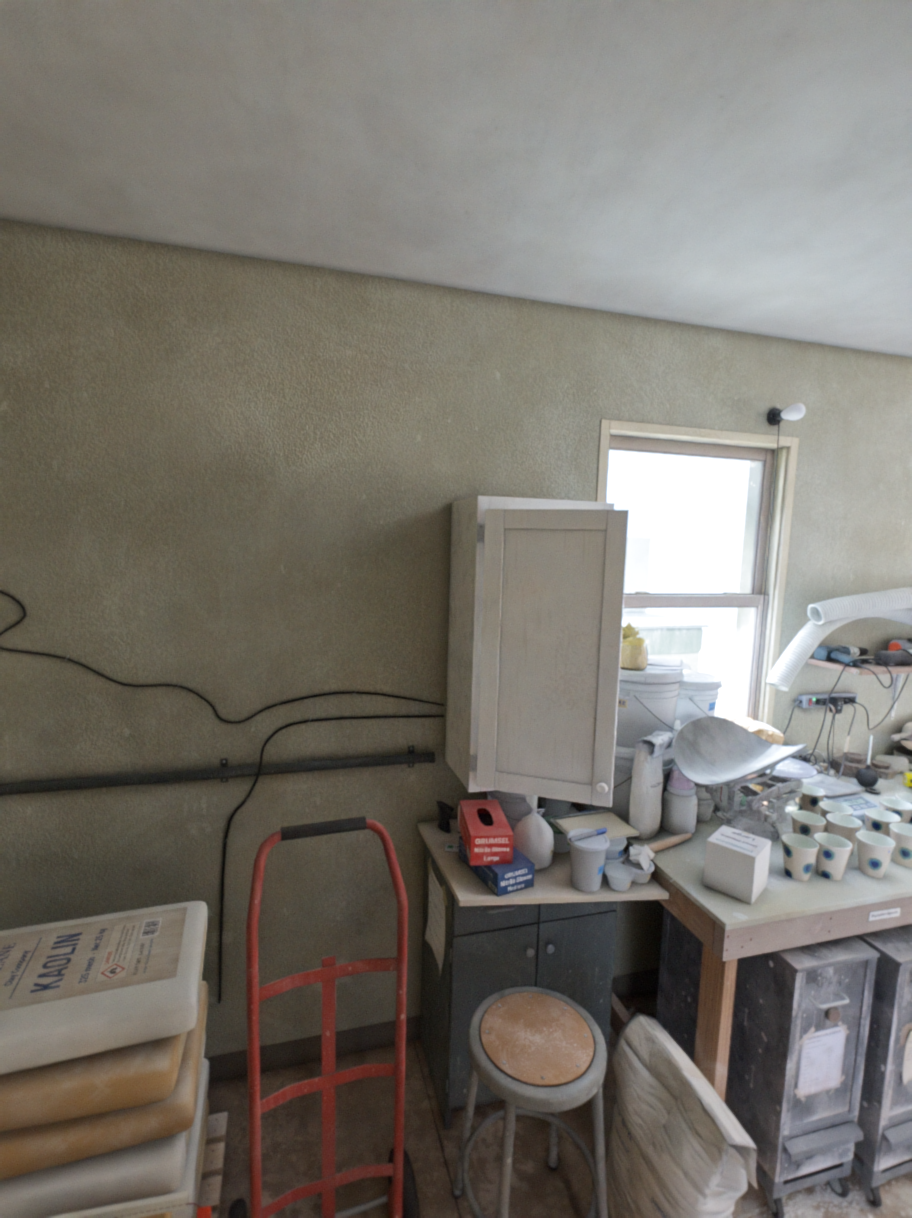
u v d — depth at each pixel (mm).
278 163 1318
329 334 1840
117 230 1622
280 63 1043
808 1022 1606
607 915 1935
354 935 2111
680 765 1799
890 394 2471
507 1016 1581
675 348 2172
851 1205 1700
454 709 2000
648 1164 1429
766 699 2495
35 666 1731
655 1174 1404
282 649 1919
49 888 1815
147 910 1630
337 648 1967
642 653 1982
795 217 1476
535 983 1900
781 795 1941
